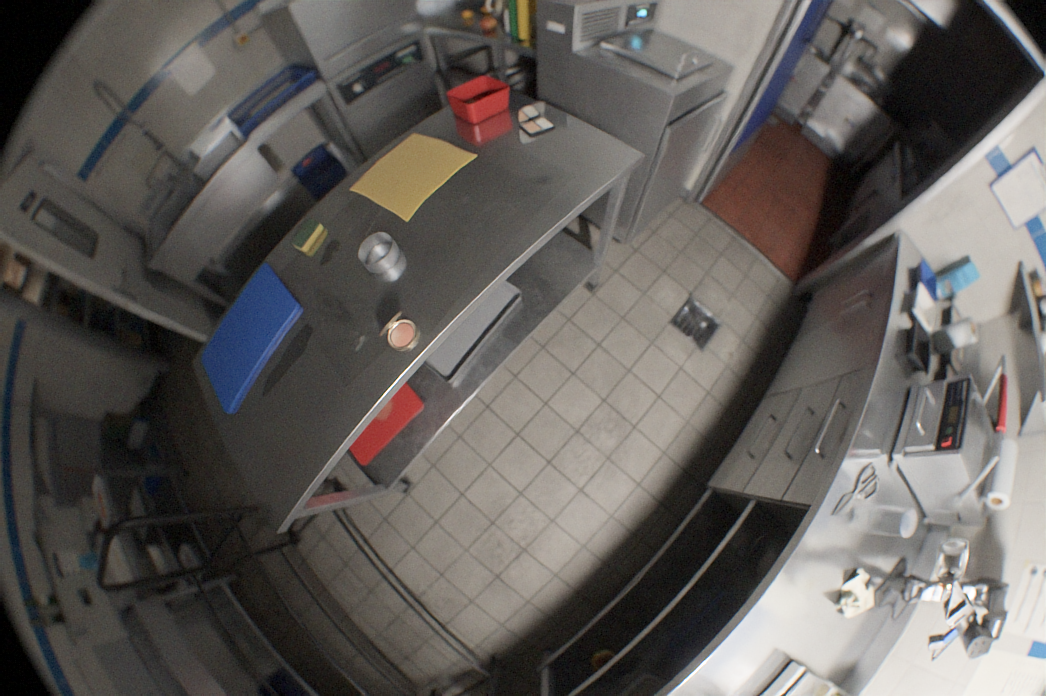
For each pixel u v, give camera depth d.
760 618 0.567
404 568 1.400
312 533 1.418
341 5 0.680
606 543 1.443
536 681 1.266
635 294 1.710
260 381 0.686
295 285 0.745
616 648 1.155
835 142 1.925
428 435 1.303
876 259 1.017
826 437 0.802
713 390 1.602
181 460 1.458
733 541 0.951
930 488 0.527
